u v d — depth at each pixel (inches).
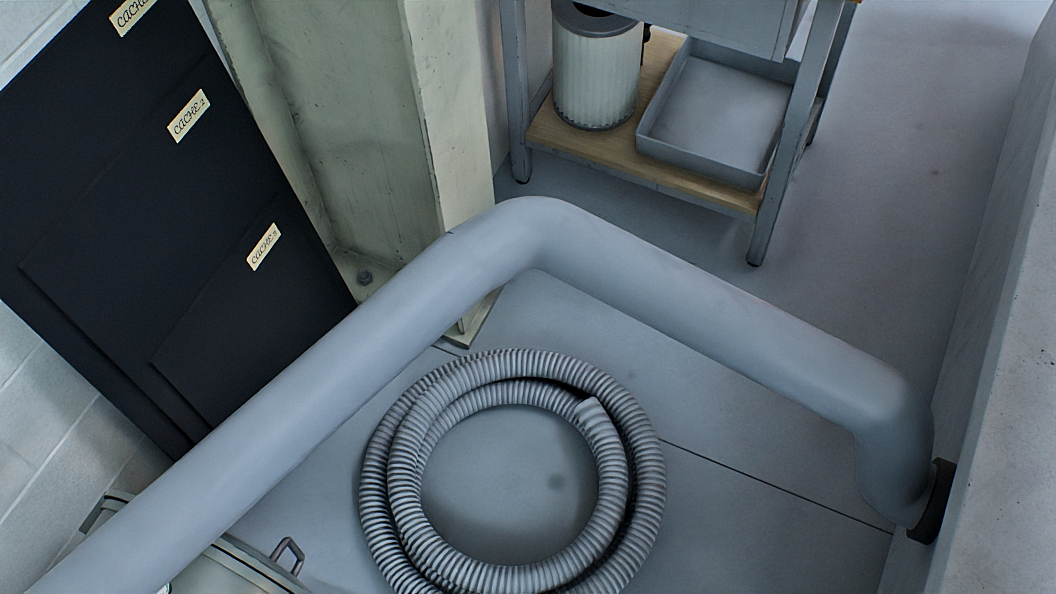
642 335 84.26
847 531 74.57
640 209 91.40
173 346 63.83
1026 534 44.90
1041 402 48.38
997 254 71.68
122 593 45.03
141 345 61.71
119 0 53.58
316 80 68.78
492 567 70.07
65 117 52.49
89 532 57.46
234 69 65.60
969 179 92.04
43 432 61.51
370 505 74.67
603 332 84.54
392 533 74.01
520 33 76.95
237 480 47.45
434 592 70.56
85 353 58.23
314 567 74.46
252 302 70.00
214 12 61.50
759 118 86.39
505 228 54.28
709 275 54.04
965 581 43.87
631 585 72.96
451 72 61.51
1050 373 49.21
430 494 77.27
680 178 83.23
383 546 72.93
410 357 52.42
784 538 74.45
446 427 78.67
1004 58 100.20
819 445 78.37
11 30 48.30
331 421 50.08
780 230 89.62
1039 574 43.90
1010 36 101.85
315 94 70.31
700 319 52.65
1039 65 85.14
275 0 63.29
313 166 79.17
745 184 81.61
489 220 54.56
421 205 76.52
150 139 57.84
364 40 62.57
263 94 69.78
